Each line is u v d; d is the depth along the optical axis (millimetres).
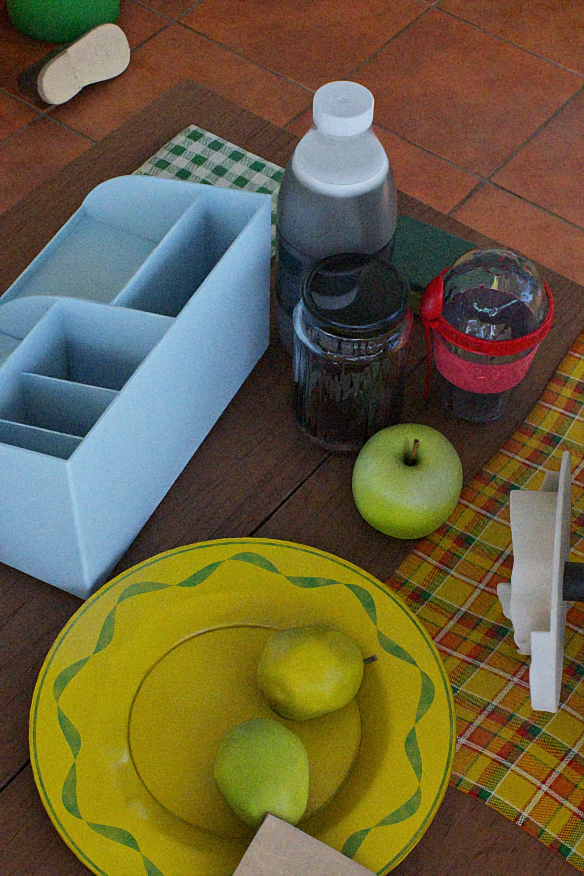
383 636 933
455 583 983
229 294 991
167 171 1224
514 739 912
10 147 2383
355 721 910
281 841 821
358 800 867
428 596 976
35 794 883
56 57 2396
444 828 875
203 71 2518
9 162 2361
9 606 965
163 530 1006
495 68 2542
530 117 2462
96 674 913
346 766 891
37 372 975
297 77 2514
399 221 1157
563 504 832
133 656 927
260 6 2638
